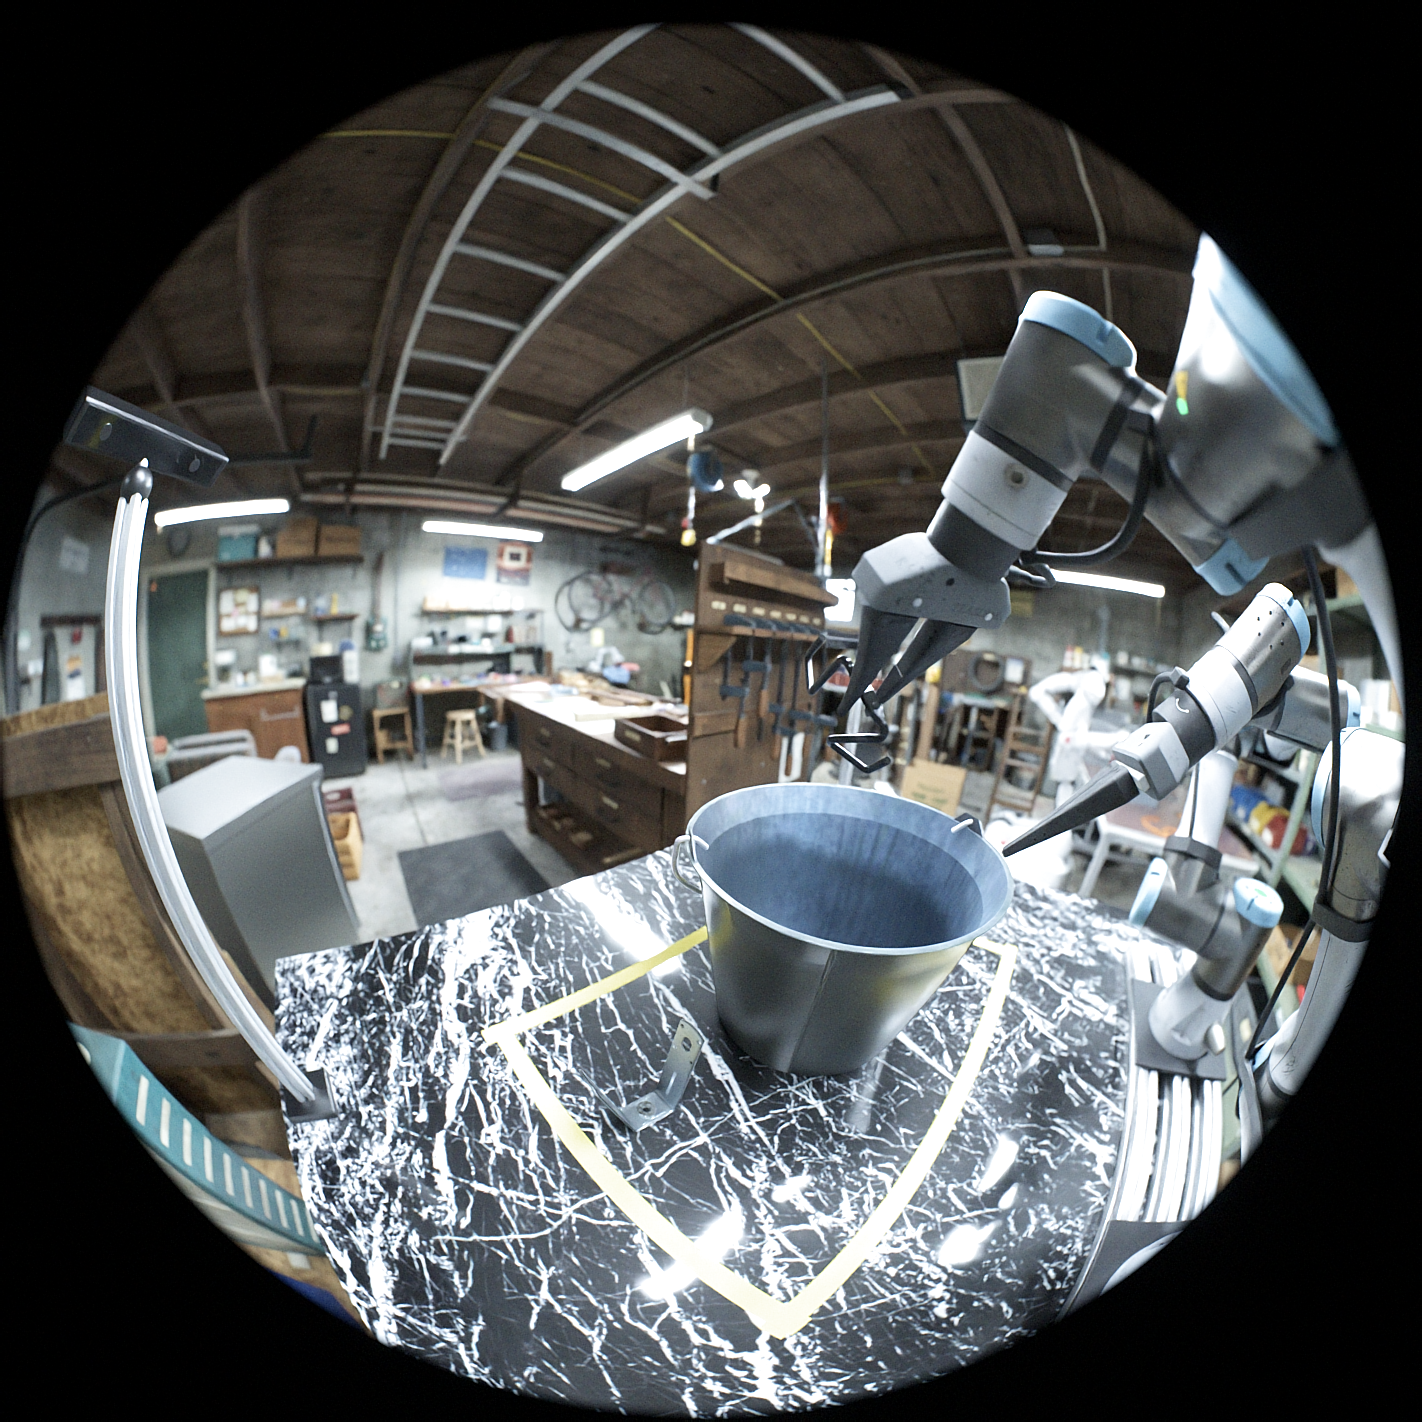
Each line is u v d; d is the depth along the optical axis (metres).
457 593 3.754
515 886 1.886
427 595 3.389
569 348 1.339
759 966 0.286
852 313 1.010
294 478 1.739
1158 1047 0.168
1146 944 0.372
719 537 1.682
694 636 1.137
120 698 0.072
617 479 3.192
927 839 0.443
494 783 3.181
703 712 1.208
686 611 5.893
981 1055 0.299
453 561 3.634
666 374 1.445
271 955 0.693
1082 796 0.217
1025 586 3.575
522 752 2.358
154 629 1.417
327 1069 0.201
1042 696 1.838
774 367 1.490
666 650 5.941
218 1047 0.210
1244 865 0.558
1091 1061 0.226
